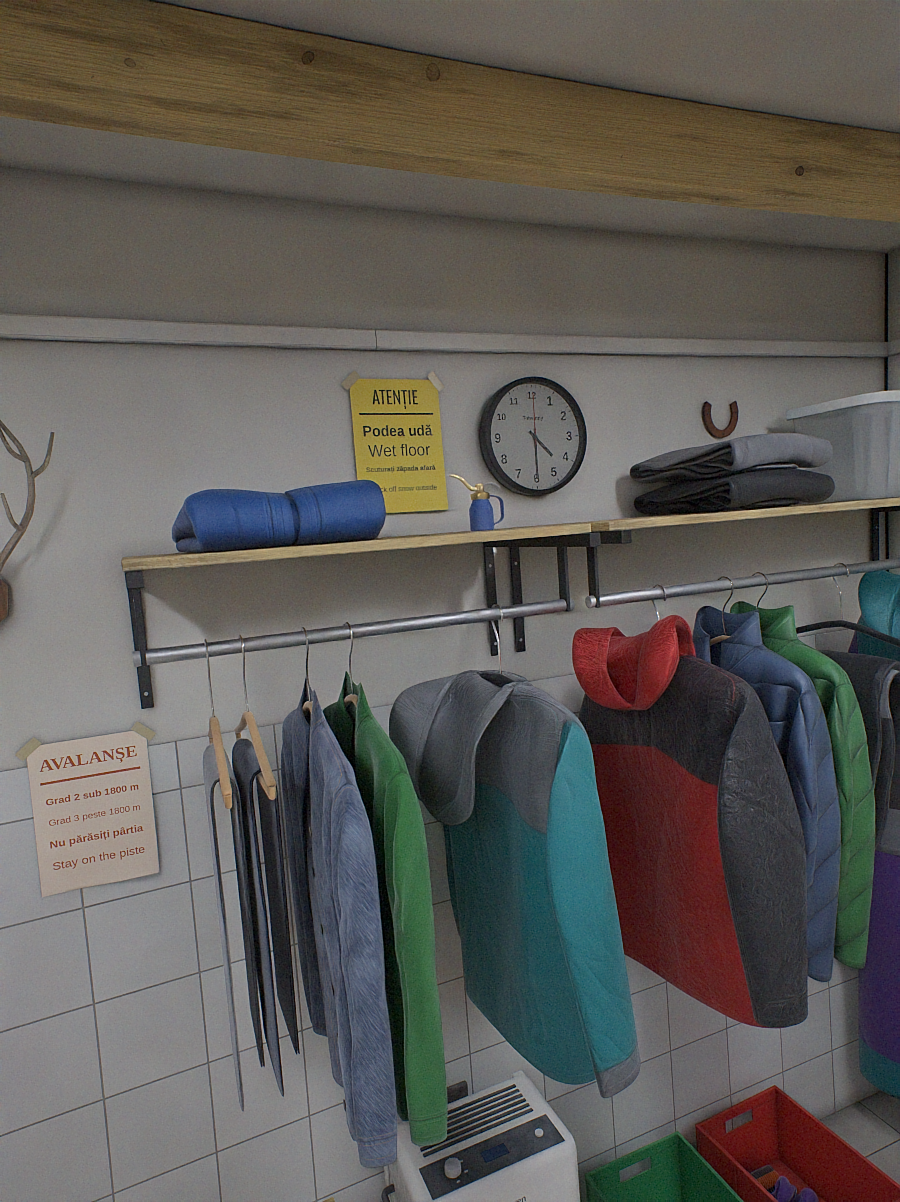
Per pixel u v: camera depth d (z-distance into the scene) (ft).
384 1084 3.910
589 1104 6.778
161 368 5.039
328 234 5.406
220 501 3.932
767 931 4.583
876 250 7.435
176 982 5.323
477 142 3.936
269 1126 5.654
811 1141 7.074
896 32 3.997
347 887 3.718
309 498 4.132
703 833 4.970
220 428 5.206
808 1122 7.077
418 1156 5.330
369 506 4.231
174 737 5.223
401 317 5.653
